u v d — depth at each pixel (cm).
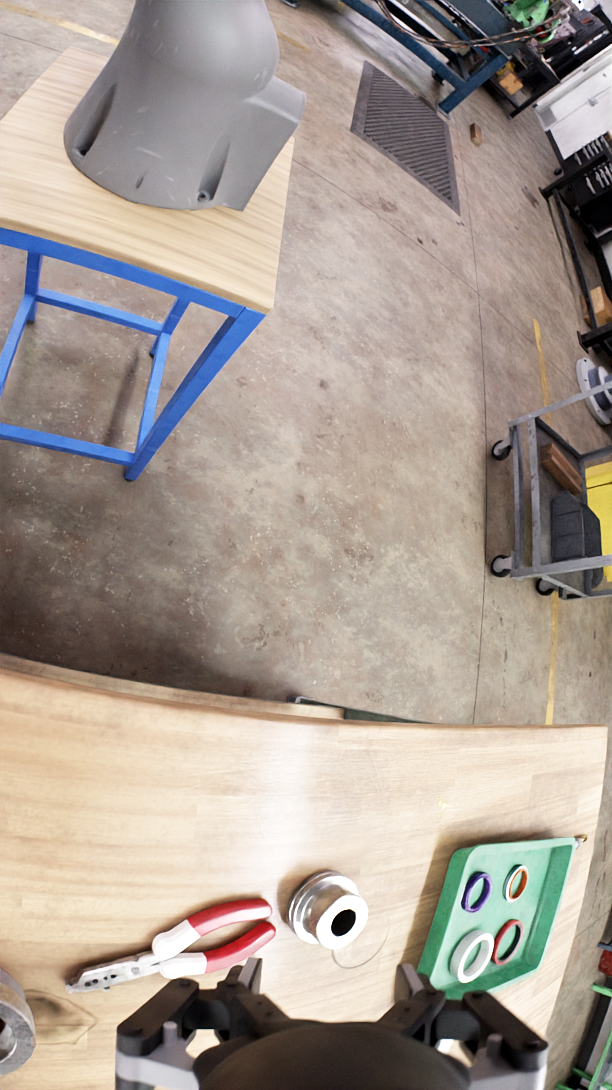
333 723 34.8
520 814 46.4
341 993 30.4
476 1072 8.2
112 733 25.9
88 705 25.4
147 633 110.1
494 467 203.1
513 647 190.8
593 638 239.3
